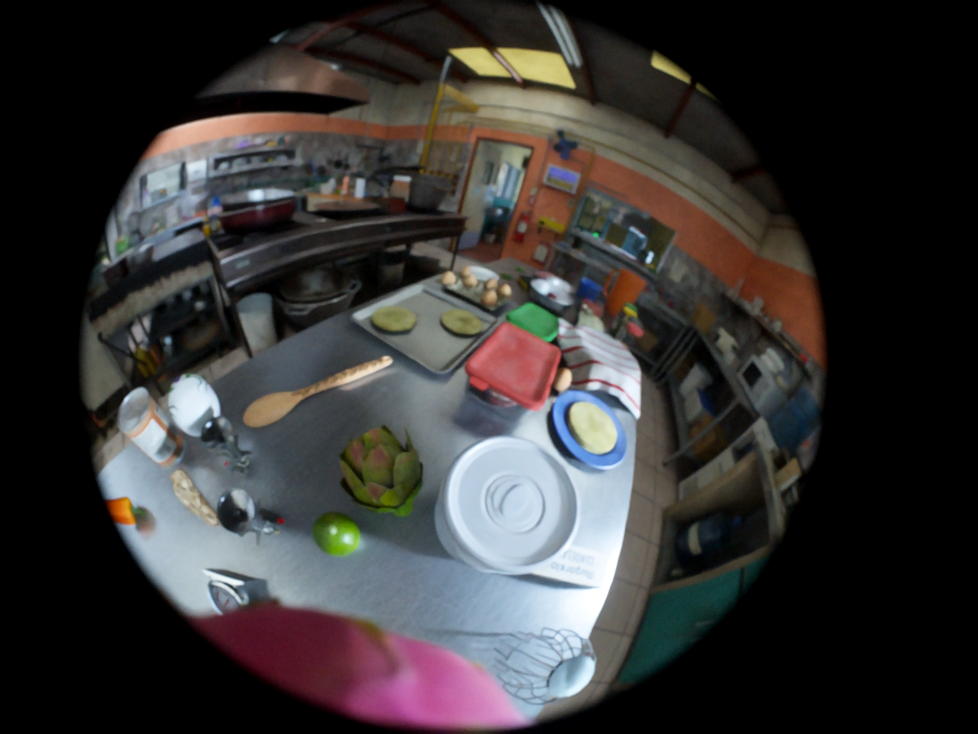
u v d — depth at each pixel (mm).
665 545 898
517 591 214
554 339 679
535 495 220
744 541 488
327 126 2324
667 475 1402
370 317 566
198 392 205
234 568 144
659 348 2662
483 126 2475
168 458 179
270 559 176
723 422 1386
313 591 167
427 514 280
